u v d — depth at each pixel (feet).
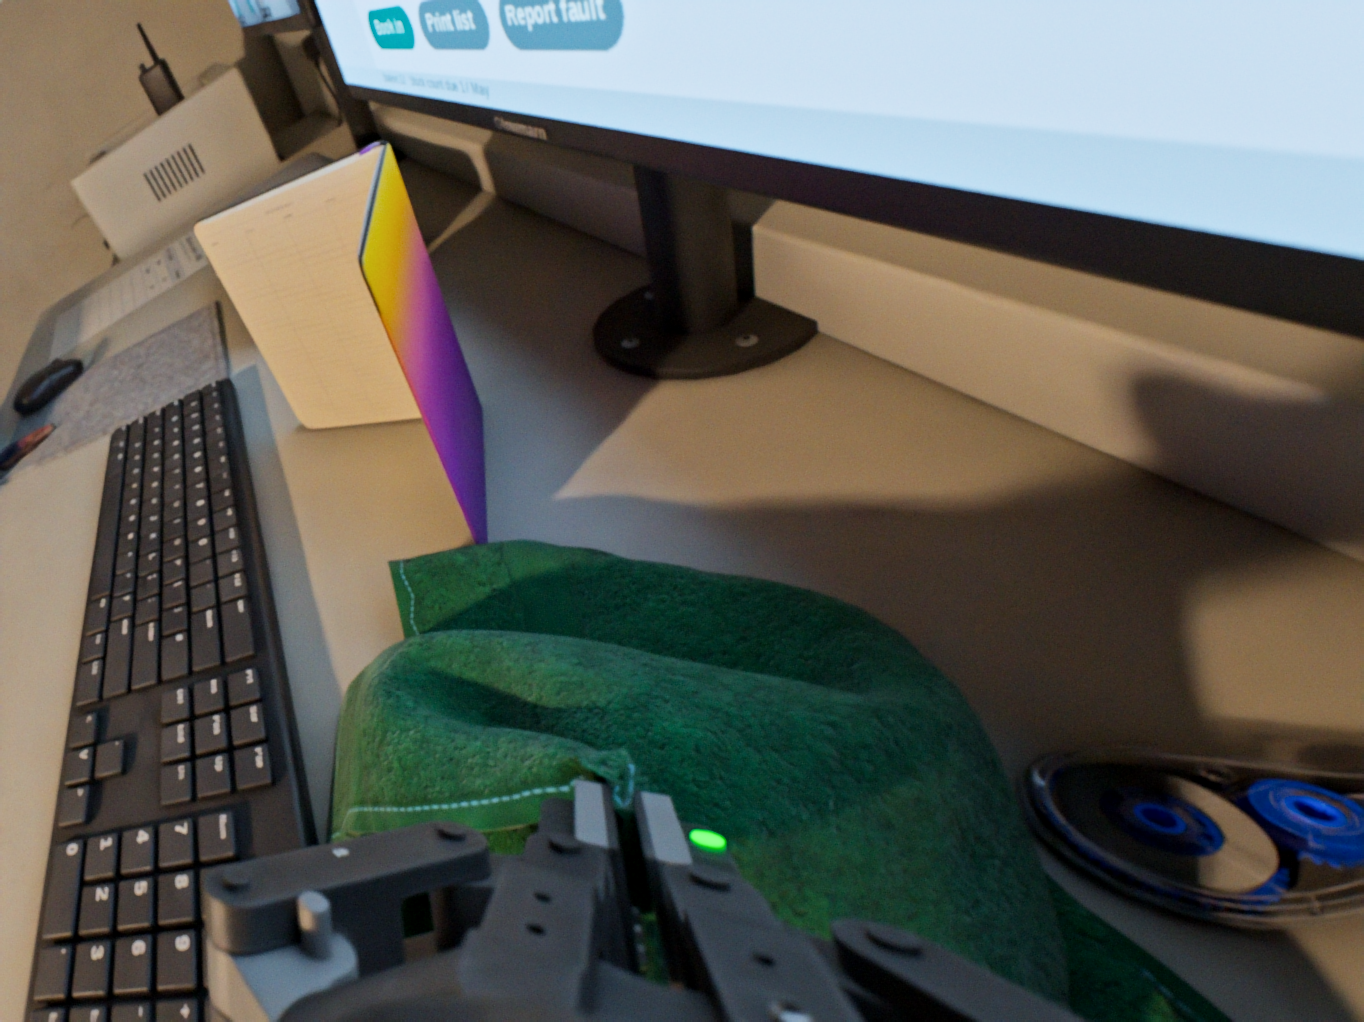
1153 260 0.324
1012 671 0.568
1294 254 0.279
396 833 0.382
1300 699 0.477
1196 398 0.552
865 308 0.822
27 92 4.969
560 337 1.209
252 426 1.581
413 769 0.574
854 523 0.719
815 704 0.493
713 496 0.829
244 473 1.367
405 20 1.066
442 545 1.005
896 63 0.389
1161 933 0.439
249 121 3.389
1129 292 0.605
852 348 0.874
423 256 0.975
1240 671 0.501
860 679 0.541
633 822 0.407
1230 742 0.480
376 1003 0.251
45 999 0.759
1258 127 0.269
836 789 0.453
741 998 0.223
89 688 1.110
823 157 0.466
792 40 0.445
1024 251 0.378
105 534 1.458
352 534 1.128
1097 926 0.425
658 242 0.954
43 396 2.444
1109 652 0.545
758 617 0.634
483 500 0.999
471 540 0.982
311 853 0.362
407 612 0.868
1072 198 0.340
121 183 3.602
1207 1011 0.405
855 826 0.440
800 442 0.819
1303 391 0.492
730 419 0.895
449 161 1.982
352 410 1.322
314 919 0.309
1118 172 0.318
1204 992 0.416
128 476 1.603
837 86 0.431
